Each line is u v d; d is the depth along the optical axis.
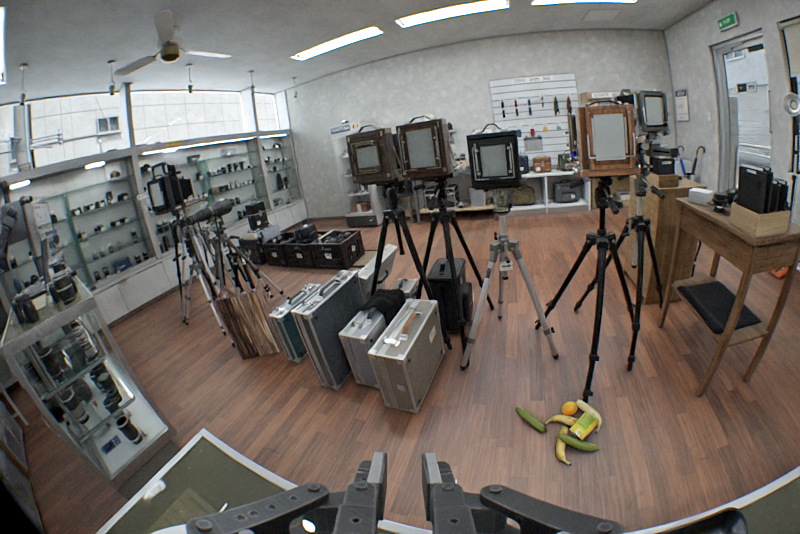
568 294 1.869
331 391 1.302
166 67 2.133
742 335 0.660
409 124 1.272
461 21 2.981
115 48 1.311
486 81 3.833
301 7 2.023
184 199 1.869
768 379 0.567
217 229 1.830
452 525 0.051
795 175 1.024
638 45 3.031
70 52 0.939
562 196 3.666
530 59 3.574
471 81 3.891
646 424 0.755
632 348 1.081
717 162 2.301
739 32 1.406
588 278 2.006
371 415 1.137
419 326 1.251
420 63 4.012
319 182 5.038
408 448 0.942
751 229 0.584
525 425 0.965
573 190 3.641
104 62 1.379
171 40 1.499
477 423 1.029
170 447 0.663
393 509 0.663
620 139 0.912
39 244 0.896
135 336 1.658
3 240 0.525
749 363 0.719
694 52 2.284
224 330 1.820
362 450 0.939
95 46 1.109
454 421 1.060
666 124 0.973
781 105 1.138
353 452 0.928
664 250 1.392
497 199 1.260
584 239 2.717
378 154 1.353
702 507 0.302
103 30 1.020
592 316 1.568
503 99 3.757
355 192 4.363
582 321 1.550
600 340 1.346
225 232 3.466
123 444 0.517
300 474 0.797
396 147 1.528
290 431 1.024
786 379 0.487
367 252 3.302
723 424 0.547
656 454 0.606
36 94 0.970
